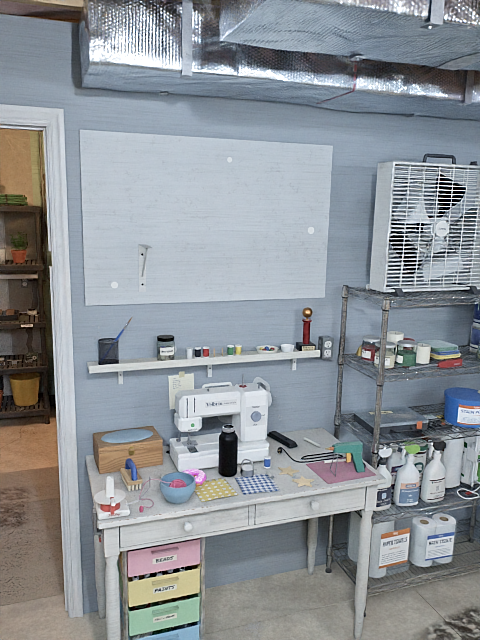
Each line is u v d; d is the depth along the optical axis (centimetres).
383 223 229.8
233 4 135.7
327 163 244.8
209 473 222.5
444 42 144.7
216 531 205.1
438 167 235.1
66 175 212.4
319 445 248.6
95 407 233.9
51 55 202.8
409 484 252.1
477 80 217.2
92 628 242.4
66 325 222.0
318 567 287.0
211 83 197.8
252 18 128.8
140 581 209.1
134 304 230.7
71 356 224.7
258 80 191.0
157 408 242.9
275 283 248.1
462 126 264.9
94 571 248.4
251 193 236.3
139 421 241.4
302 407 266.7
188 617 219.2
